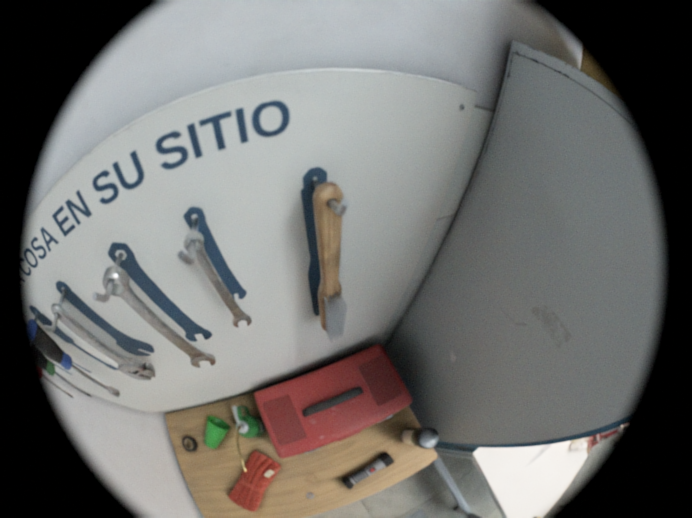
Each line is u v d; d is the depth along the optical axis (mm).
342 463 544
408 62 149
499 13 91
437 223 373
